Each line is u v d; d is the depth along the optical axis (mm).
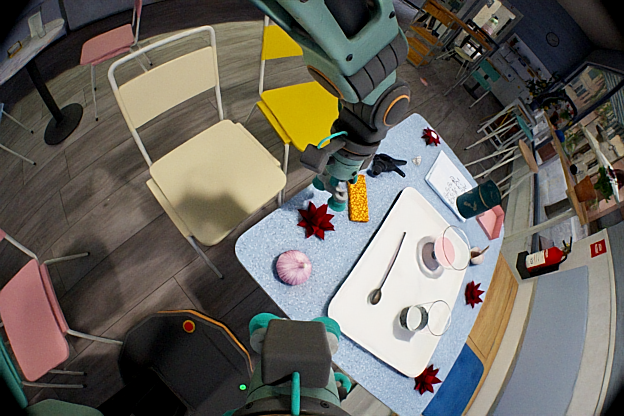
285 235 439
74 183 869
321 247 453
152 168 655
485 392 687
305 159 243
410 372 386
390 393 372
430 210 573
